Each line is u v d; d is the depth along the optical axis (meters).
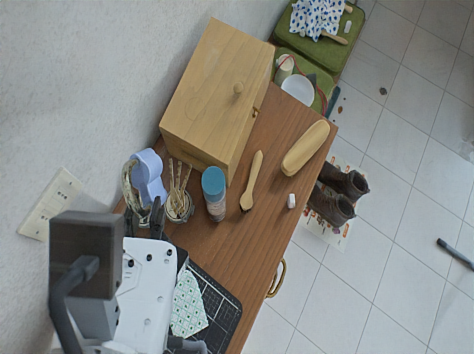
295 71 1.356
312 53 1.381
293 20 1.414
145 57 0.646
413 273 1.551
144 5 0.574
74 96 0.511
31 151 0.478
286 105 0.859
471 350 1.449
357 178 1.552
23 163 0.474
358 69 1.901
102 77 0.553
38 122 0.467
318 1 1.382
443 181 1.690
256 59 0.741
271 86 0.877
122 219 0.203
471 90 1.856
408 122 1.796
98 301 0.194
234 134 0.684
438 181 1.690
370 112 1.815
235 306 0.705
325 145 0.823
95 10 0.476
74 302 0.195
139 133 0.757
